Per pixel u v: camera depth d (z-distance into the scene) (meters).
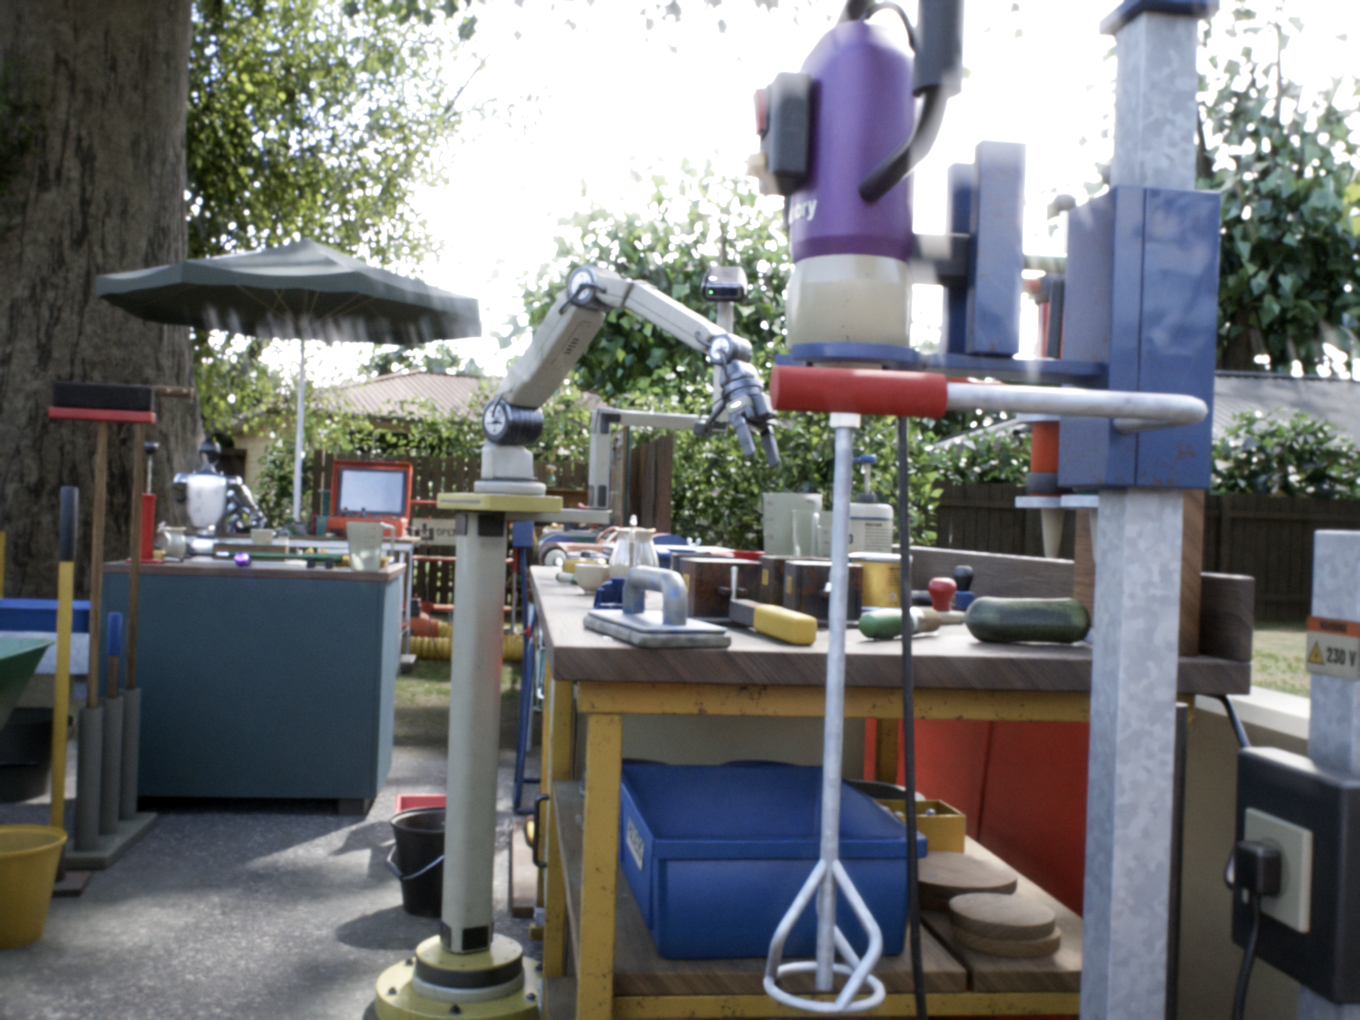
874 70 0.962
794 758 2.398
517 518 2.436
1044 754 2.130
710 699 1.306
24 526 8.129
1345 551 1.060
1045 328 1.528
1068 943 1.486
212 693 3.895
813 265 0.978
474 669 2.457
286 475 12.765
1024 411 0.848
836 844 1.005
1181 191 0.998
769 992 0.993
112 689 3.504
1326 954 1.004
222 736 3.899
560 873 2.287
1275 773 1.080
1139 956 1.014
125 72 8.757
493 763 2.481
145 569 3.871
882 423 8.413
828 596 1.547
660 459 8.066
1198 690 1.313
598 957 1.295
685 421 2.601
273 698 3.917
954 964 1.399
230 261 6.968
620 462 8.925
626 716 2.359
